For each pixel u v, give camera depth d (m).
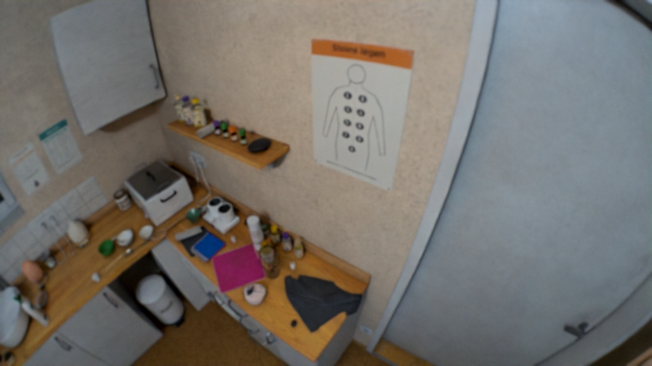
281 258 1.236
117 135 1.381
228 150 0.924
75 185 1.221
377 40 0.552
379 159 0.746
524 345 0.928
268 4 0.649
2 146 0.697
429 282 1.107
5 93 0.615
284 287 1.113
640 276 0.416
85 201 1.312
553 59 0.417
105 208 1.447
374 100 0.649
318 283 1.126
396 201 0.799
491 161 0.668
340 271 1.178
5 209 0.831
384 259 0.989
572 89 0.419
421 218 0.774
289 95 0.814
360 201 0.894
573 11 0.312
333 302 1.044
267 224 1.372
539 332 0.836
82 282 1.037
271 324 0.976
